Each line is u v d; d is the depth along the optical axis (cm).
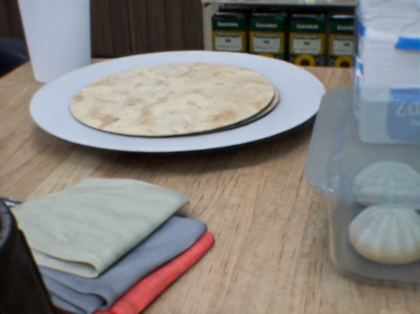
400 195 43.3
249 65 69.2
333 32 266.5
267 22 271.3
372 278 38.0
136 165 52.9
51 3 68.8
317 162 52.4
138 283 36.6
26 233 40.9
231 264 39.8
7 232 26.4
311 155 53.6
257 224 44.0
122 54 336.8
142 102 58.7
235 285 37.8
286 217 44.7
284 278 38.3
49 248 39.2
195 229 40.8
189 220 41.9
